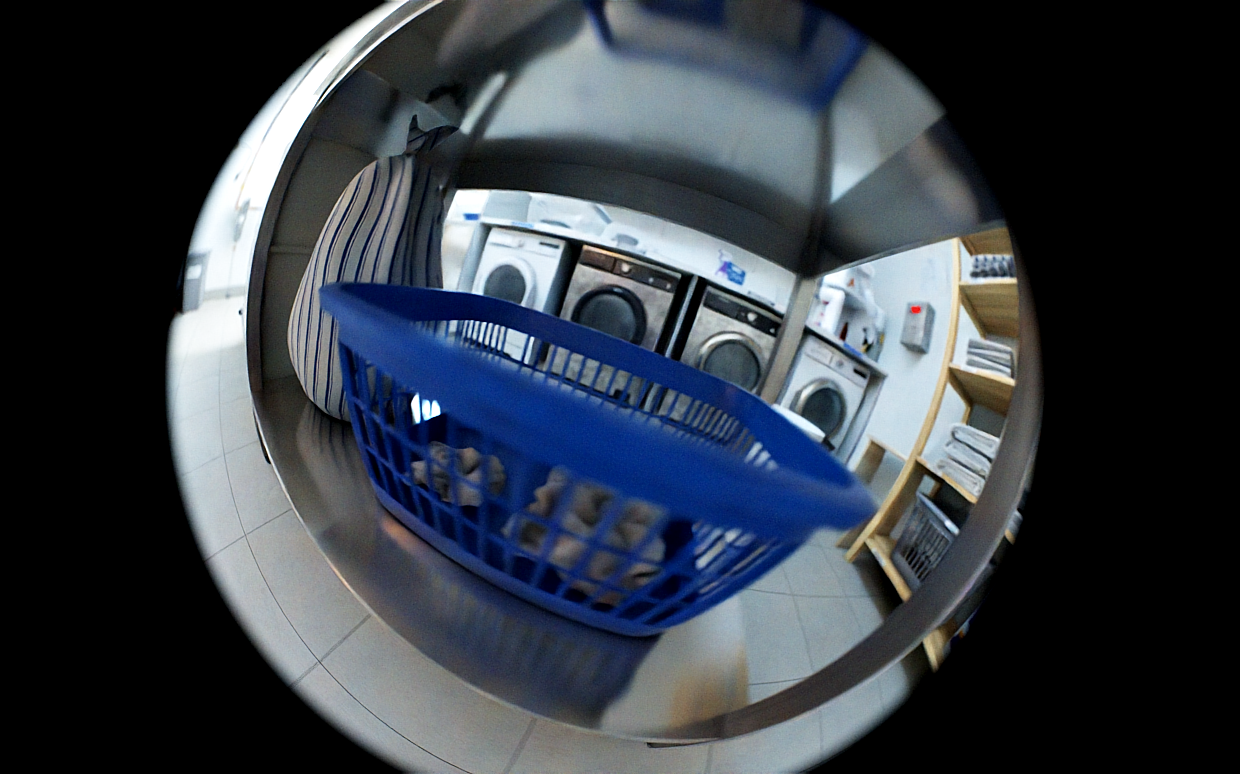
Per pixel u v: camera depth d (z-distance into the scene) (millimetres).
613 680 159
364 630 169
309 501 180
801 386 1372
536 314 502
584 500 354
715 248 1873
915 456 514
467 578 230
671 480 117
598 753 110
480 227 1567
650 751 115
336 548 161
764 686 226
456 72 174
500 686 122
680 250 1940
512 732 123
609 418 117
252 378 209
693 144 317
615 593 246
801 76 87
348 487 245
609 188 509
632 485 142
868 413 1225
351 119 178
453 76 182
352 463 285
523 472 155
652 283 1448
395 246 292
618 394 1617
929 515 351
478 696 168
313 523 161
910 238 141
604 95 247
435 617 165
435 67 146
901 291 1028
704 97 197
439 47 101
